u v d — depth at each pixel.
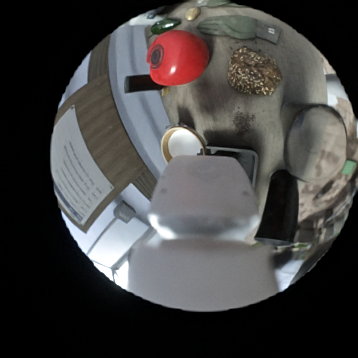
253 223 0.054
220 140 0.294
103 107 0.171
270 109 0.156
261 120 0.184
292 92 0.102
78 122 0.087
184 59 0.099
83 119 0.106
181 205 0.054
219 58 0.138
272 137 0.189
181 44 0.073
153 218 0.052
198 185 0.073
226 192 0.067
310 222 0.847
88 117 0.125
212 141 0.316
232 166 0.108
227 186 0.073
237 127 0.233
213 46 0.118
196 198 0.060
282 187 0.167
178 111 0.319
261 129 0.197
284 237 0.079
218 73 0.167
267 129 0.187
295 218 0.098
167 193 0.064
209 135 0.307
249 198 0.063
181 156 0.128
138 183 0.357
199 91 0.226
